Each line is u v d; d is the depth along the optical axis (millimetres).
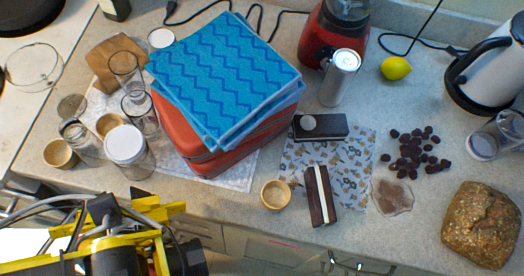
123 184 769
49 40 906
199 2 990
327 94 834
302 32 887
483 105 876
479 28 917
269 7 999
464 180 826
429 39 989
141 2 977
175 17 963
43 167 772
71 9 951
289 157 819
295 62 929
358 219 772
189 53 649
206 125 588
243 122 596
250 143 744
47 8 897
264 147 826
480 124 891
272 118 685
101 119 784
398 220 777
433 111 897
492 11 888
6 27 872
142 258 491
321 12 812
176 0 973
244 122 599
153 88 675
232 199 772
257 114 627
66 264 371
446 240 732
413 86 924
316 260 1089
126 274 373
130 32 933
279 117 695
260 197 778
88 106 834
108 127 808
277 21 973
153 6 974
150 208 573
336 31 807
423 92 918
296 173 804
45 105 832
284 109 681
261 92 617
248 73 634
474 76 845
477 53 753
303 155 823
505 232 696
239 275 1566
